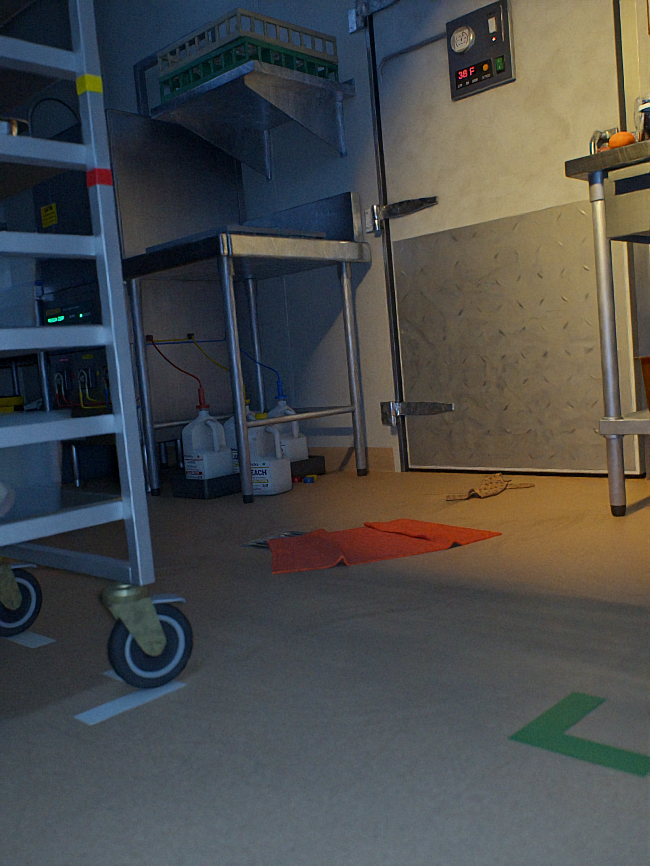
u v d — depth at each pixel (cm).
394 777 90.1
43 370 377.0
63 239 113.2
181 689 121.1
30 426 109.6
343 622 145.8
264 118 343.1
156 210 337.3
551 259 276.1
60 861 79.8
